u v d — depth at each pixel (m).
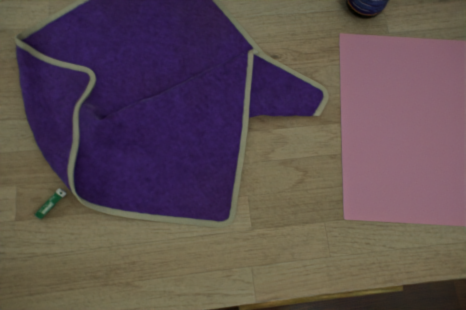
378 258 0.529
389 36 0.618
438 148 0.574
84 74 0.567
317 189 0.548
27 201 0.521
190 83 0.559
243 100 0.567
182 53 0.587
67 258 0.505
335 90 0.590
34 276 0.498
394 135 0.575
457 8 0.639
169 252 0.514
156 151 0.546
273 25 0.612
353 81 0.594
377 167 0.561
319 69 0.597
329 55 0.604
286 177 0.550
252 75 0.583
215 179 0.540
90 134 0.533
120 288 0.500
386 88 0.594
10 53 0.573
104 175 0.533
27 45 0.557
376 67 0.603
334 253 0.527
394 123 0.580
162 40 0.591
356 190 0.550
